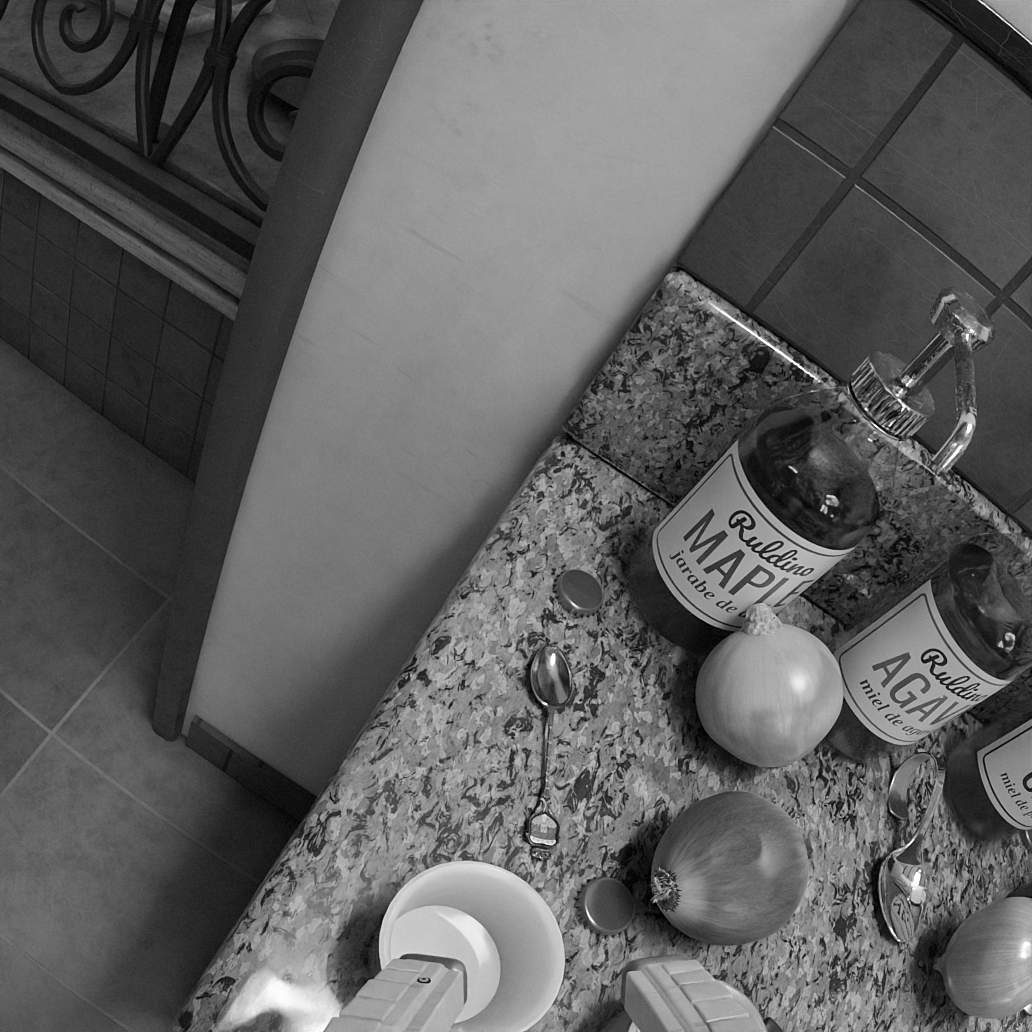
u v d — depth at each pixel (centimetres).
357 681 90.0
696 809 37.3
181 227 110.0
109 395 142.6
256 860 113.8
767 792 45.7
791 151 40.8
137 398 139.9
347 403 65.4
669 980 19.9
